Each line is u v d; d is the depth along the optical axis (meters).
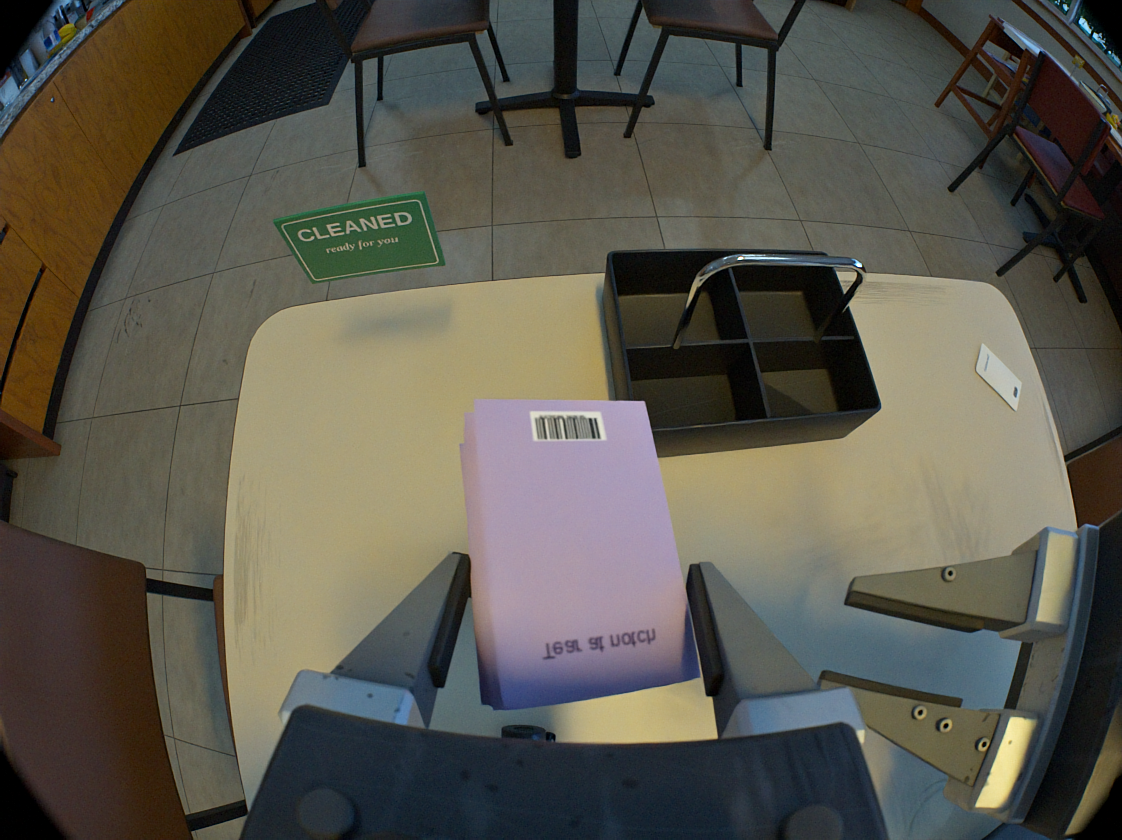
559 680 0.087
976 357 0.379
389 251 0.251
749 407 0.327
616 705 0.283
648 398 0.354
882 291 0.401
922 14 2.462
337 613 0.300
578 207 1.393
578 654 0.091
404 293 0.390
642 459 0.115
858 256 1.361
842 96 1.726
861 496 0.332
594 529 0.104
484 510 0.100
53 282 1.035
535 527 0.101
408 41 1.099
